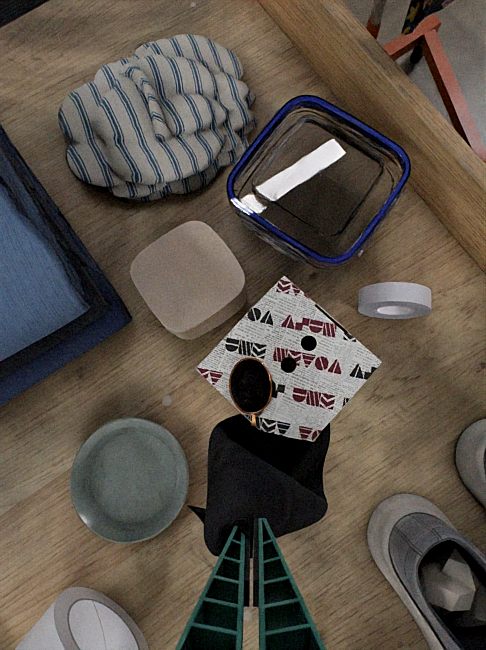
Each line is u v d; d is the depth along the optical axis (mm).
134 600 452
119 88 522
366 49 471
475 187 446
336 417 484
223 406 489
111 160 510
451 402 484
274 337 347
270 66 573
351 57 494
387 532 420
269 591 151
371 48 471
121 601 452
